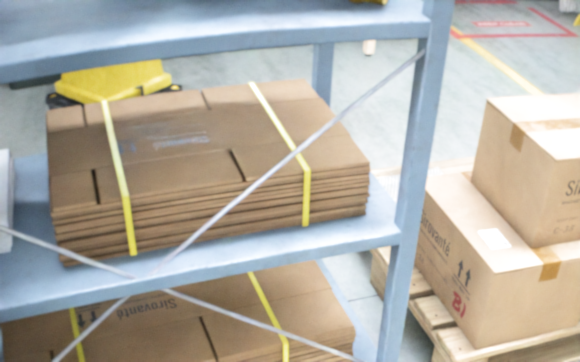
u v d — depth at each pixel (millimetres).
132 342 1312
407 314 1853
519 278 1483
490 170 1599
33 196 1224
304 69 2945
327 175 1183
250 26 903
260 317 1399
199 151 1169
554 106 1560
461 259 1561
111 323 1342
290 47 3122
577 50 3532
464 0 3954
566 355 1777
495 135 1547
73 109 1252
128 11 925
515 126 1468
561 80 3176
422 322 1676
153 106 1280
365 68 3013
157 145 1173
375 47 3216
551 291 1557
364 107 2720
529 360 1749
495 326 1561
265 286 1469
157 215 1100
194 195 1107
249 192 1068
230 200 1136
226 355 1314
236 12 942
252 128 1244
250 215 1173
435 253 1673
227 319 1385
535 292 1537
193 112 1273
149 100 1297
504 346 1612
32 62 791
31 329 1306
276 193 1163
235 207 1147
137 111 1260
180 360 1292
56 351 1272
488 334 1570
